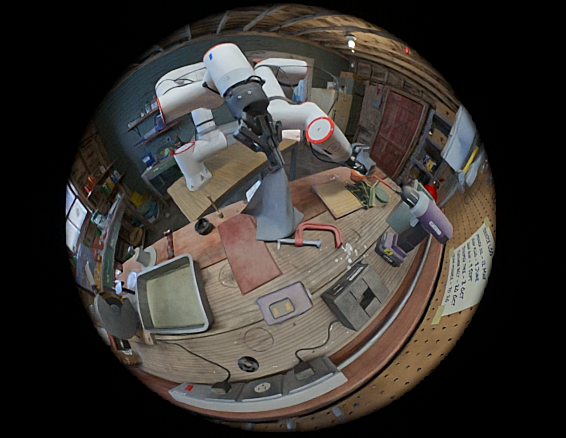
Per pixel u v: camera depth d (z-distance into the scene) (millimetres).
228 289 278
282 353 181
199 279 265
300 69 267
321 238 364
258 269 304
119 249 707
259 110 171
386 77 638
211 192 508
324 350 178
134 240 956
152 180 1433
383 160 2074
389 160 1926
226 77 101
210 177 560
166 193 1584
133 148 789
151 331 110
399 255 258
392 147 1694
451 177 281
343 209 408
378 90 1013
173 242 348
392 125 1383
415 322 80
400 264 268
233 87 119
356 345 154
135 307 151
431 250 207
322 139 233
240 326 223
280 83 358
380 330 134
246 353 176
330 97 1373
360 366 79
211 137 432
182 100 123
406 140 1295
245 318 237
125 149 663
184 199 492
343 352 155
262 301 222
